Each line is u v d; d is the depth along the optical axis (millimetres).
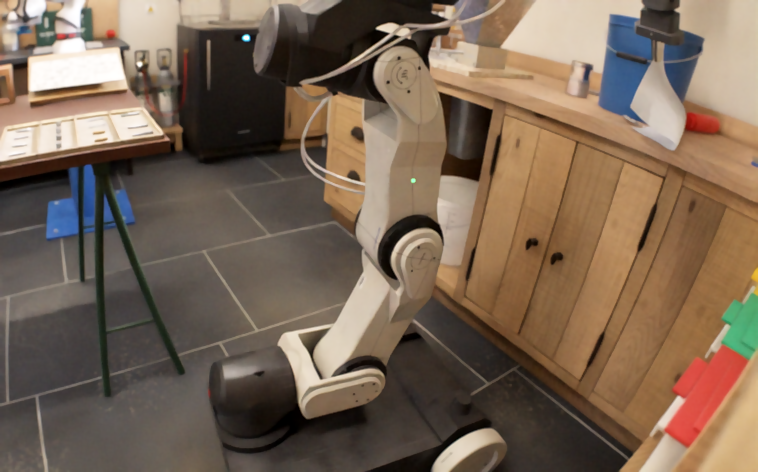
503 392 1409
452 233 1729
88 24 2387
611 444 1222
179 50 2868
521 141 1296
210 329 1541
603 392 1209
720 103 1249
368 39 685
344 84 711
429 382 1172
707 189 881
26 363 1247
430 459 1038
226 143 2884
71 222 2047
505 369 1506
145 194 2431
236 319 1606
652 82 909
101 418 1134
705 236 906
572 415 1330
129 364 1337
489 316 1546
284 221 2306
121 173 2665
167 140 949
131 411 1178
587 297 1210
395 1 655
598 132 1068
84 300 1574
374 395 1026
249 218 2298
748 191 787
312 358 1105
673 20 799
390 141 792
